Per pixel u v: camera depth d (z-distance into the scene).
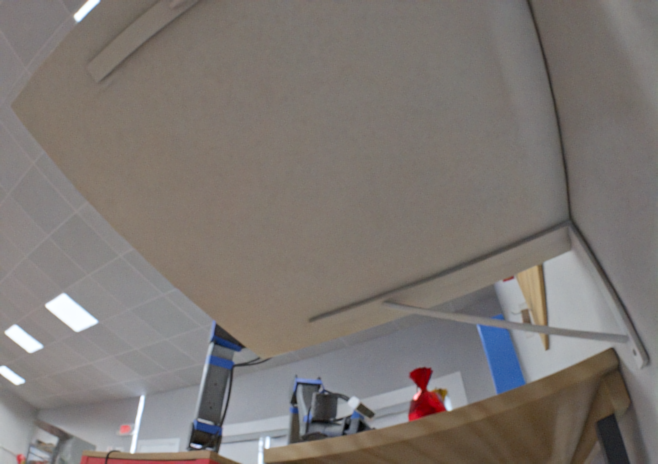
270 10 0.304
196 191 0.430
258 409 4.163
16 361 4.819
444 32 0.323
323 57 0.338
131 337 4.086
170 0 0.278
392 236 0.490
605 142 0.288
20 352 4.571
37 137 0.356
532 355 1.783
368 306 0.568
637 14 0.153
